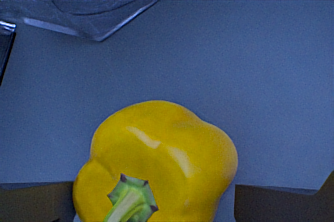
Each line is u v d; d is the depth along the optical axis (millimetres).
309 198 95
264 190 121
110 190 131
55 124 197
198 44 177
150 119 128
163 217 123
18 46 202
